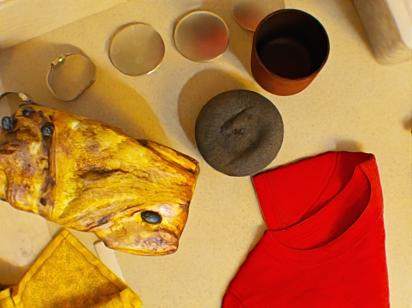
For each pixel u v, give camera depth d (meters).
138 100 0.620
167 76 0.625
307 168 0.604
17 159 0.467
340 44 0.631
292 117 0.618
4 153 0.467
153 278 0.591
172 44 0.630
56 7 0.581
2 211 0.600
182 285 0.590
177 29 0.626
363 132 0.616
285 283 0.578
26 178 0.468
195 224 0.600
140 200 0.469
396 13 0.506
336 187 0.602
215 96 0.590
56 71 0.625
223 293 0.589
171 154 0.492
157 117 0.617
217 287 0.590
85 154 0.472
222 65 0.627
